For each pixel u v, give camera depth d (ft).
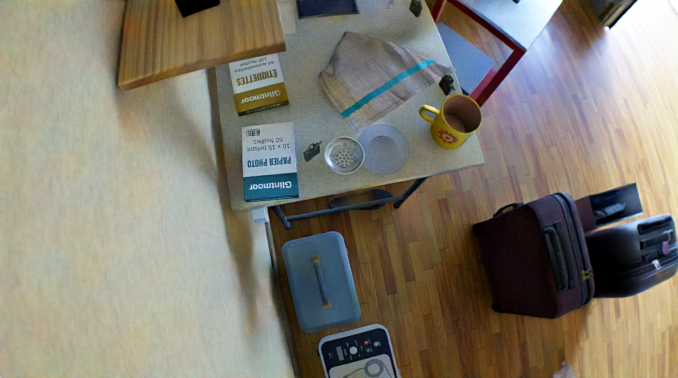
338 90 2.633
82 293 0.770
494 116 5.192
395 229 4.850
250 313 2.713
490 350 4.485
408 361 4.483
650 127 5.209
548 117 5.202
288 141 2.528
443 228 4.848
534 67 5.399
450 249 4.788
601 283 3.333
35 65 0.668
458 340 4.529
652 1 6.056
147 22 1.195
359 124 2.631
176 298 1.393
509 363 4.433
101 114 1.023
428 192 4.951
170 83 1.786
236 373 1.935
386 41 2.693
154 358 1.059
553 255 3.050
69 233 0.770
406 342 4.539
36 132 0.675
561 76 5.376
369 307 4.643
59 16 0.762
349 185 2.544
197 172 2.078
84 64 0.920
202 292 1.737
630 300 4.546
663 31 5.824
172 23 1.189
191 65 1.161
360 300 4.663
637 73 5.471
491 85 3.633
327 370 4.052
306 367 4.480
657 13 5.961
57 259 0.698
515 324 4.551
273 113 2.658
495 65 5.387
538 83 5.332
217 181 2.543
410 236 4.830
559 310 2.987
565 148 5.092
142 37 1.179
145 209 1.278
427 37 2.802
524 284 3.585
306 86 2.702
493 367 4.430
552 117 5.203
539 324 4.538
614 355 4.360
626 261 2.978
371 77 2.678
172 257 1.454
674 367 4.190
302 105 2.669
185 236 1.672
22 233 0.586
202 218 2.014
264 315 3.271
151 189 1.368
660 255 2.893
